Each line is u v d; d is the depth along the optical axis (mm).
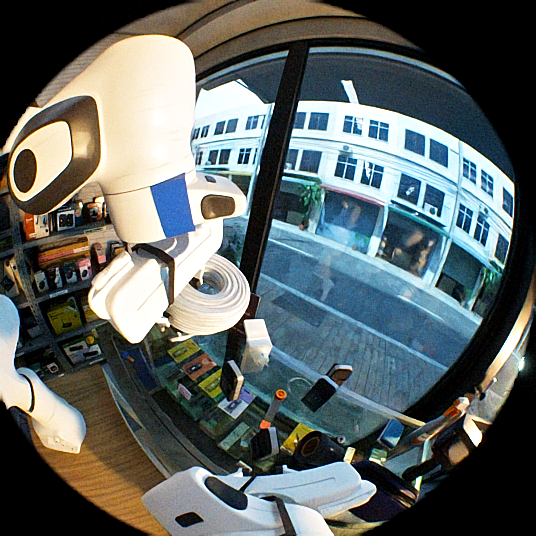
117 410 299
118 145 70
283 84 469
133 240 124
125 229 116
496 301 182
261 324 493
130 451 208
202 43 434
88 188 847
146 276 151
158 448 588
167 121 76
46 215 463
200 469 60
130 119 60
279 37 304
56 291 628
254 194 717
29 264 535
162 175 100
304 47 307
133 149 77
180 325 246
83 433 167
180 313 235
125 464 165
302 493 65
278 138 581
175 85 60
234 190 150
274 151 609
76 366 812
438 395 344
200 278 277
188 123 92
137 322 154
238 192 150
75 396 253
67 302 763
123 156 78
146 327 169
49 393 132
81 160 55
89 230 728
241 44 421
